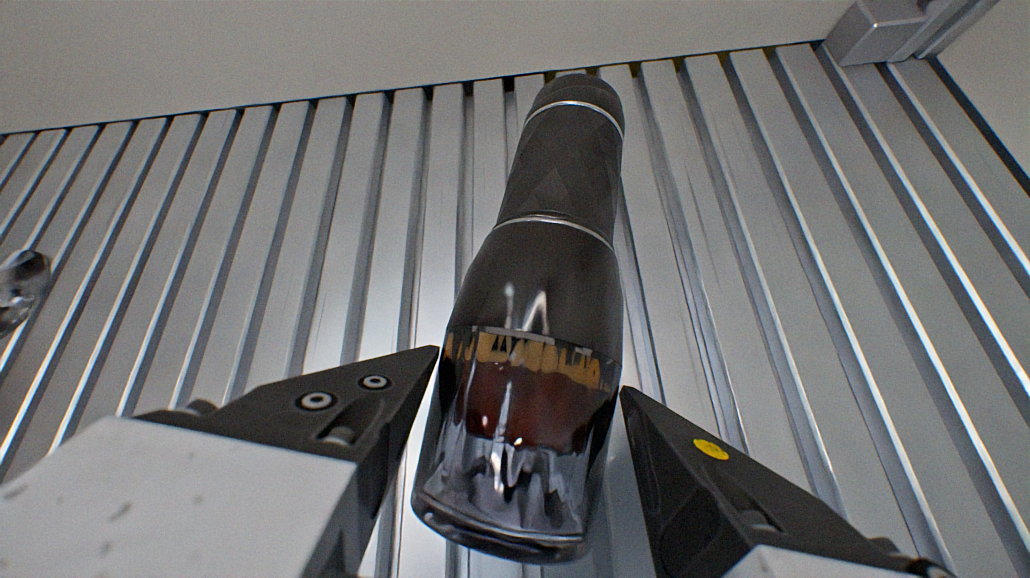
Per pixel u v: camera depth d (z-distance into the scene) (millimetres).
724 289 168
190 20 200
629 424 110
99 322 197
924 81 204
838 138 195
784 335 157
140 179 244
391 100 356
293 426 61
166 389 177
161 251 213
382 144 240
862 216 176
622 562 131
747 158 196
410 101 242
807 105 206
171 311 195
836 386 147
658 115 215
